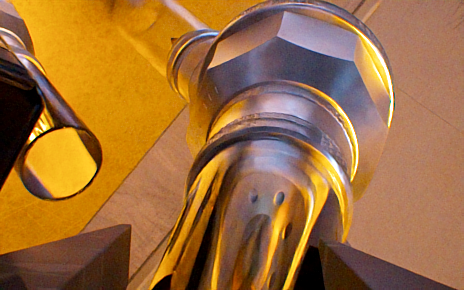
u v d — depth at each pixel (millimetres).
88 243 158
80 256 149
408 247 1462
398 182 1529
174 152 1713
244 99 227
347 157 221
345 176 208
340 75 234
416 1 1687
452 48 1590
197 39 458
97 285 153
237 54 240
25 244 548
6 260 143
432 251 1434
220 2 539
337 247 170
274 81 230
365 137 235
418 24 1659
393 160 1555
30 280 133
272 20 252
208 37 457
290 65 232
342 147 220
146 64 535
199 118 240
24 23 464
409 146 1549
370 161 239
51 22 502
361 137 234
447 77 1568
